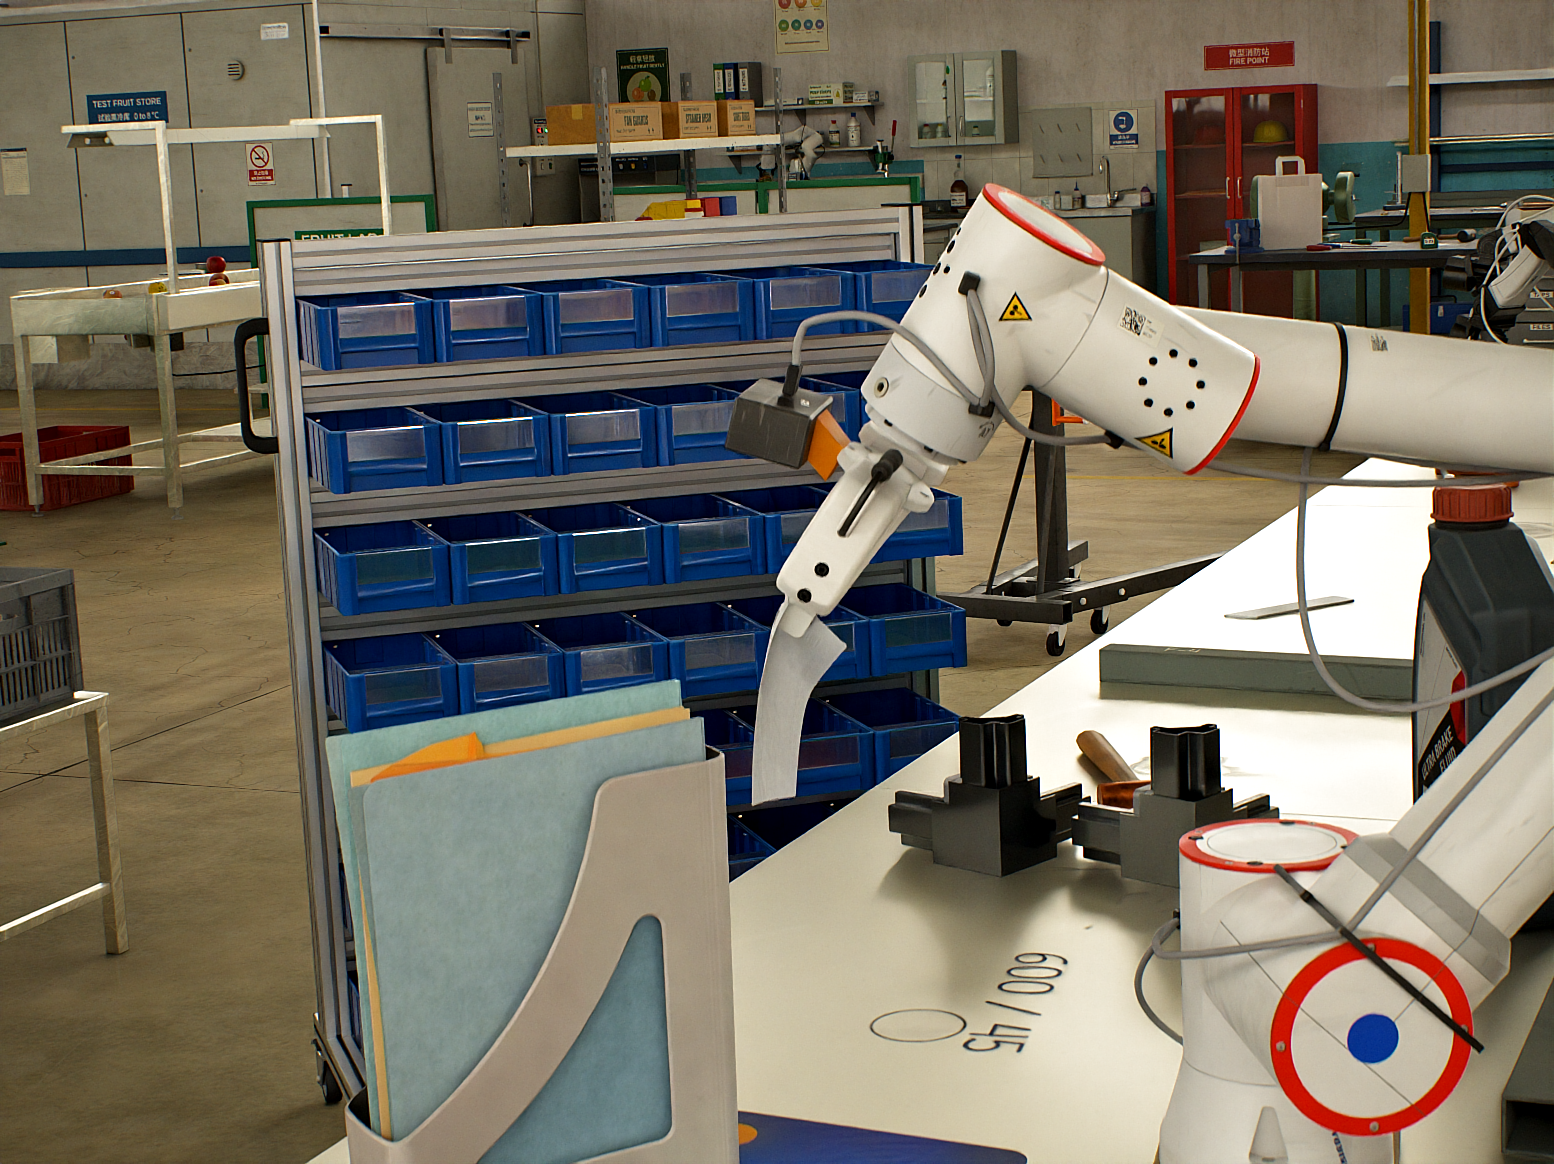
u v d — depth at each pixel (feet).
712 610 13.666
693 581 13.547
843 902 7.716
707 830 5.442
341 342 11.925
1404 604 11.859
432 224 48.340
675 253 13.254
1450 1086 4.899
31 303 35.947
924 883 7.871
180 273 40.339
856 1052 6.466
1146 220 57.552
